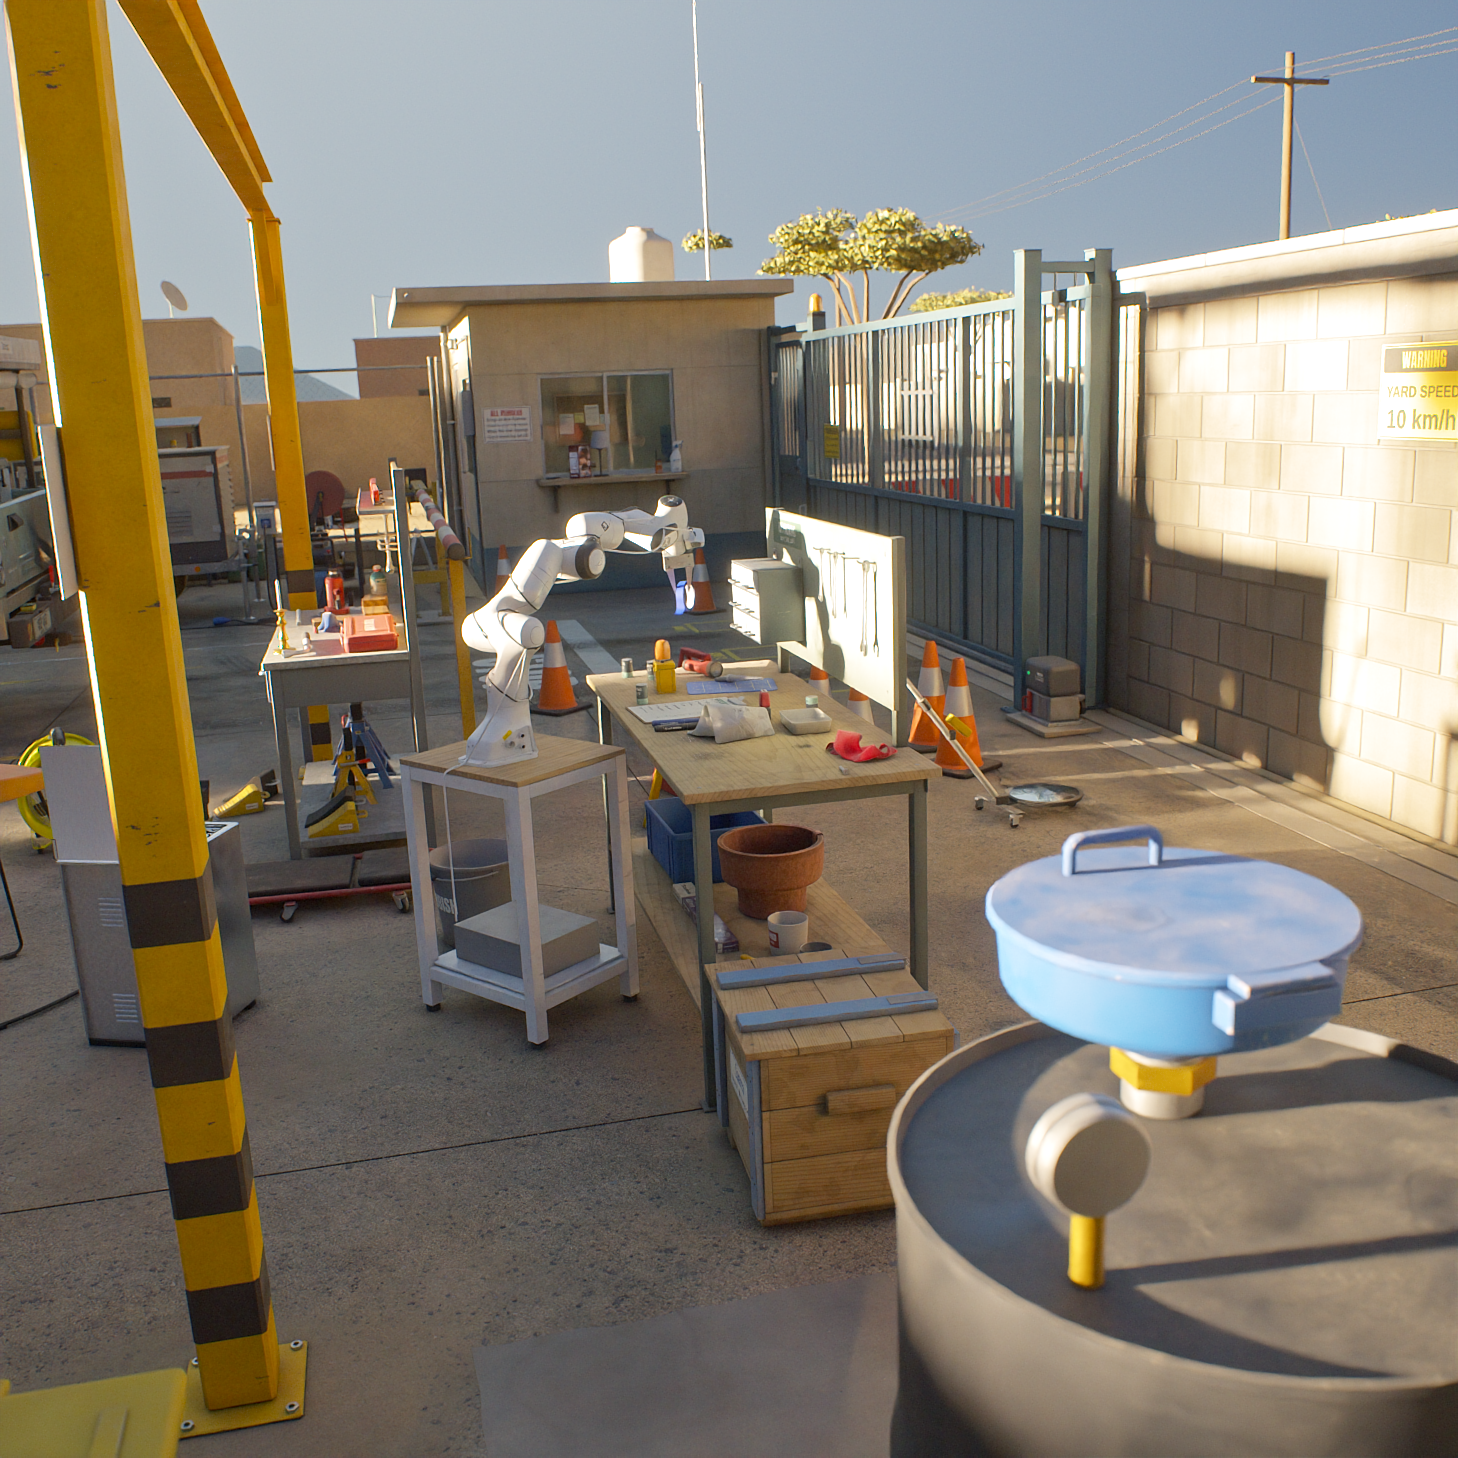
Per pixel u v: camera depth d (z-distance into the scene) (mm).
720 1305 2650
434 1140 3294
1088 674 7049
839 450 10498
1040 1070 1338
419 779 3810
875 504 9823
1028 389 6932
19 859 5541
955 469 8452
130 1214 3022
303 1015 4006
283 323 6188
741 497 12772
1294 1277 1010
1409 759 5195
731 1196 3016
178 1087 2253
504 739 3749
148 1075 3669
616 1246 2851
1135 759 6357
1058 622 7334
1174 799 5729
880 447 9743
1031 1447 998
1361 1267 1017
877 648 3527
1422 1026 3650
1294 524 5730
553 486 12341
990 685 8028
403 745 7178
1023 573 7138
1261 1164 1159
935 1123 1250
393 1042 3815
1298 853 5021
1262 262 5760
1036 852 5153
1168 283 6455
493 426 12103
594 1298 2686
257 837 5714
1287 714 5899
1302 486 5655
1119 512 7096
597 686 4405
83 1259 2861
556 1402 2404
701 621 10729
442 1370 2496
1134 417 6869
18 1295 2745
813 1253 2802
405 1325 2624
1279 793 5740
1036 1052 1375
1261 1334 951
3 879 4416
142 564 2070
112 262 1973
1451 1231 1054
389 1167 3182
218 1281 2340
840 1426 2321
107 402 2011
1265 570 5953
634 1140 3262
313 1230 2943
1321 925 1160
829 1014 2879
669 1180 3088
